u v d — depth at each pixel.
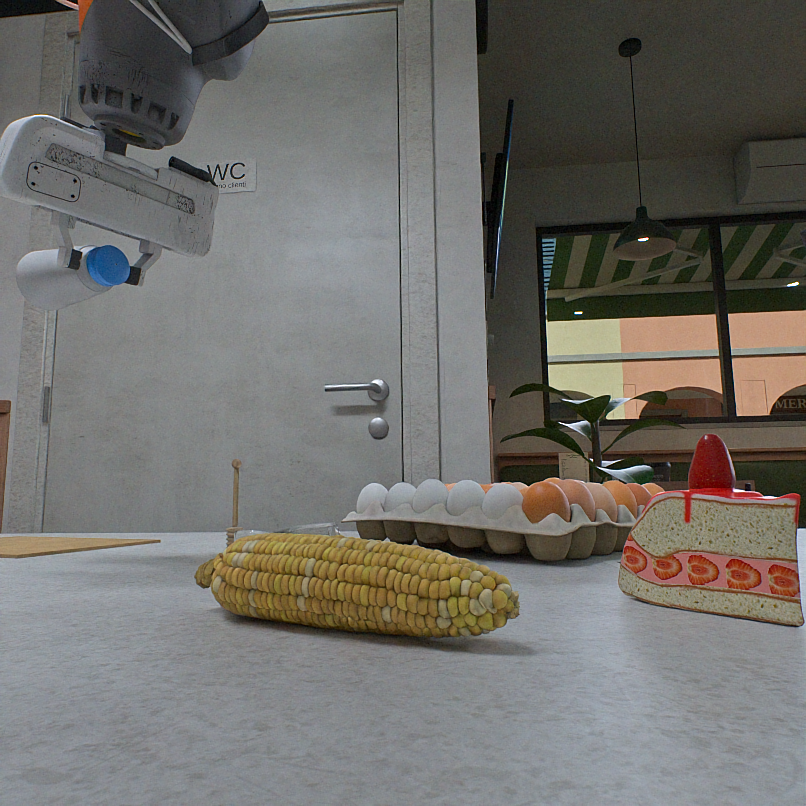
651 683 0.220
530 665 0.244
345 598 0.290
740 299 4.893
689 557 0.347
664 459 3.548
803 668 0.235
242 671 0.241
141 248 0.630
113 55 0.542
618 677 0.227
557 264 4.714
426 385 1.439
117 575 0.528
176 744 0.172
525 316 3.775
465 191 1.505
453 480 1.413
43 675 0.239
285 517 1.447
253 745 0.171
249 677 0.233
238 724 0.186
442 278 1.482
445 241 1.494
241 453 1.481
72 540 0.875
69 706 0.204
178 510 1.480
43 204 0.539
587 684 0.219
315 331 1.501
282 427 1.478
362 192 1.536
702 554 0.341
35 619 0.347
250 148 1.590
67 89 1.677
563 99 3.211
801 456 3.464
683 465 3.510
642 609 0.352
